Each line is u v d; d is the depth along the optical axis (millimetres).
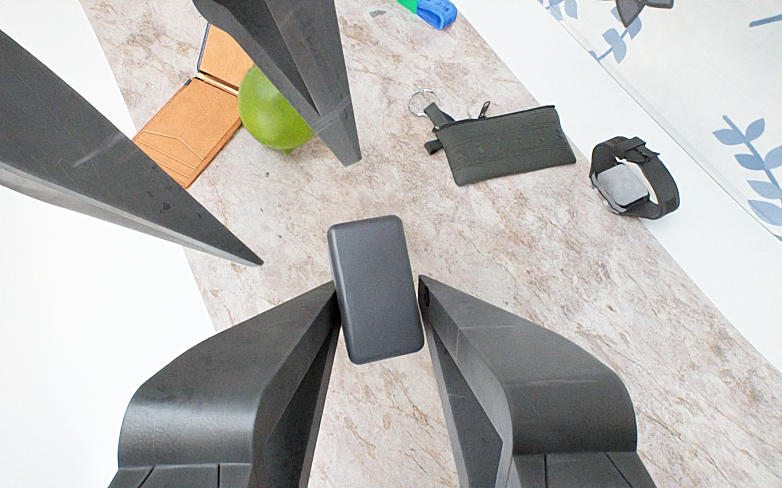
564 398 71
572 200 396
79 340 323
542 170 409
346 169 397
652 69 427
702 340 347
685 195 408
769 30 345
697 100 402
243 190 382
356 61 454
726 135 393
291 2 123
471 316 104
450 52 468
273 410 77
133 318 332
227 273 349
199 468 68
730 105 381
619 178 395
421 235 373
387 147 410
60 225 361
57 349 320
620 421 70
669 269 372
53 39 444
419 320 121
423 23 484
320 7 130
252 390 71
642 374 333
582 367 77
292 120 358
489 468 100
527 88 455
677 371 335
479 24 492
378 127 420
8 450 294
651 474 304
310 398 112
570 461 69
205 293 341
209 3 147
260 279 348
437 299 117
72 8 464
